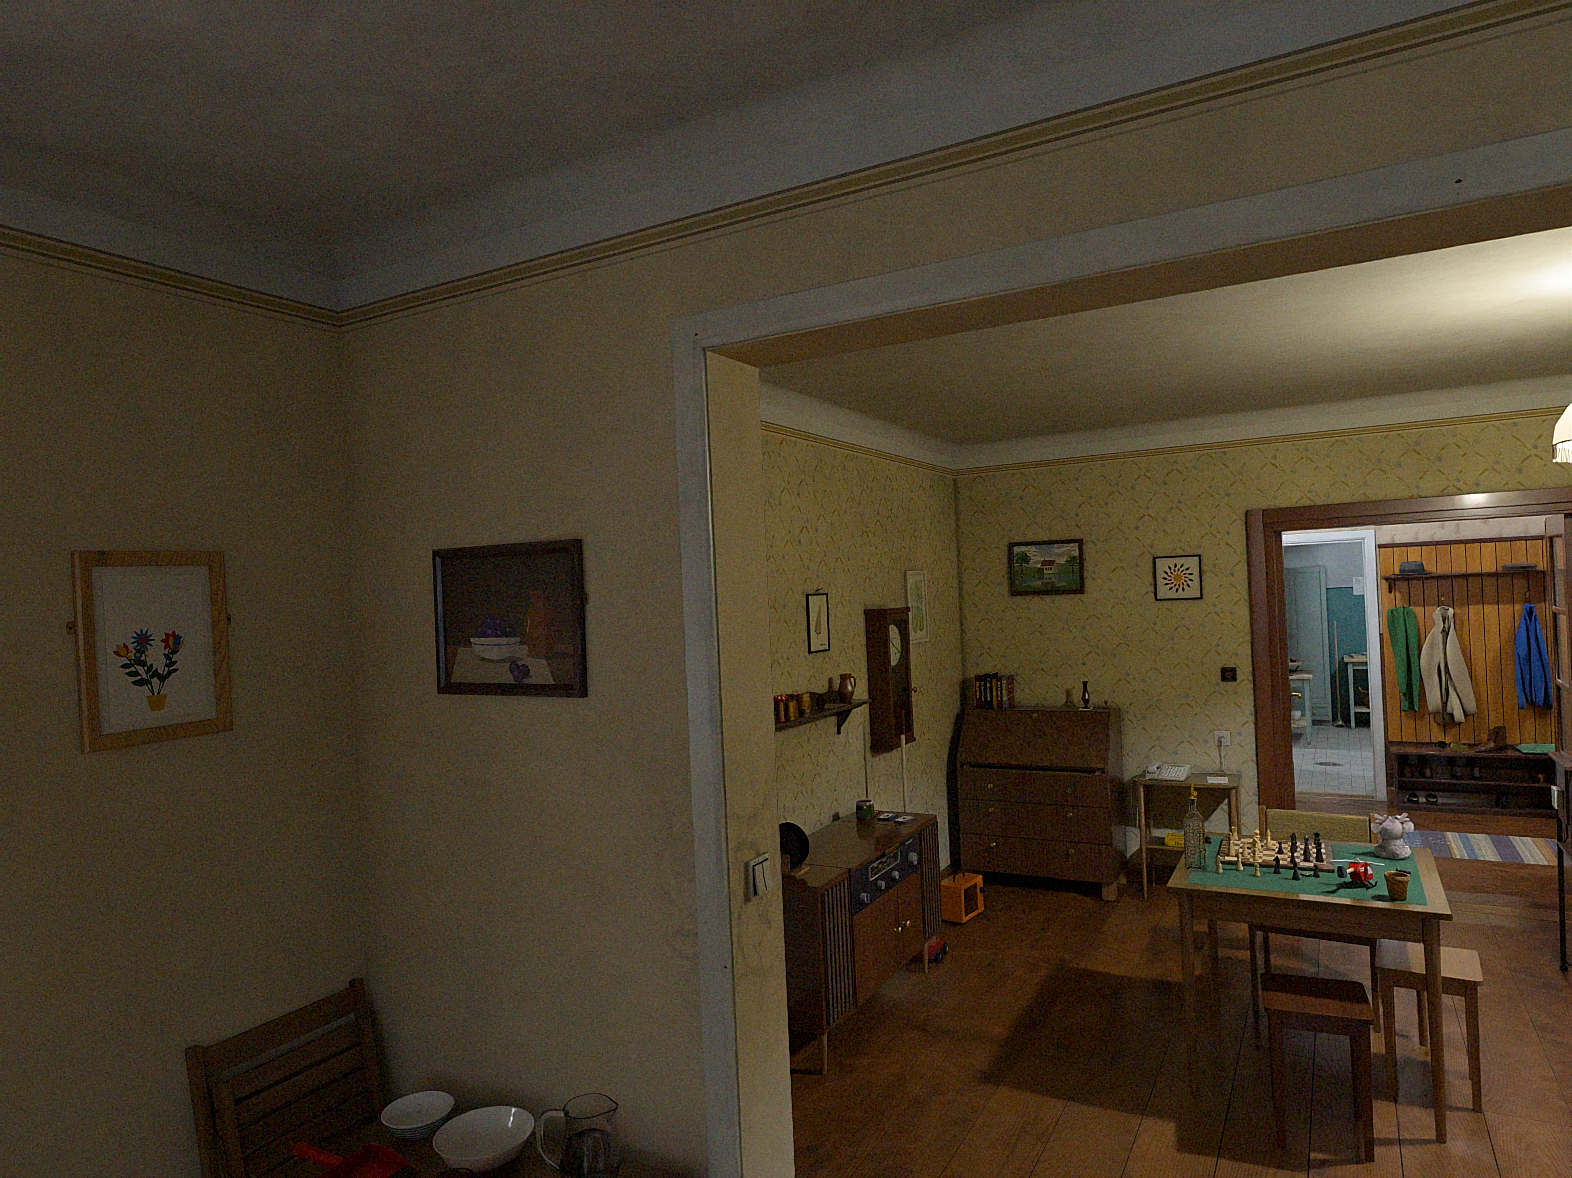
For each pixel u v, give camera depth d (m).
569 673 2.145
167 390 2.131
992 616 6.411
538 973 2.218
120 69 1.631
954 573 6.452
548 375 2.172
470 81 1.717
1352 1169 3.026
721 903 1.960
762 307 1.884
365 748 2.489
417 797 2.399
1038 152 1.643
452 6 1.501
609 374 2.090
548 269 2.167
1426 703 7.613
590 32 1.585
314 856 2.388
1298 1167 3.048
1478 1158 3.053
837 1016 3.749
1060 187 1.627
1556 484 4.982
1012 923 5.350
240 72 1.656
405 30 1.557
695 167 1.973
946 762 6.179
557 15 1.535
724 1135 1.962
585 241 2.115
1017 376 4.372
